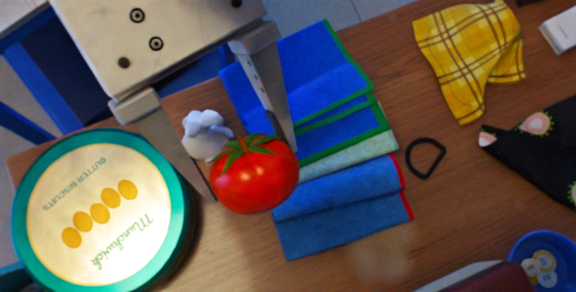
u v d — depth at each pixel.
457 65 0.688
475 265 0.593
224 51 1.252
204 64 1.392
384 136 0.653
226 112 0.681
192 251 0.640
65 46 1.292
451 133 0.677
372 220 0.637
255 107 0.675
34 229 0.580
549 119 0.667
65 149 0.601
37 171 0.595
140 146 0.603
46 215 0.584
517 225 0.651
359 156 0.642
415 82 0.693
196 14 0.309
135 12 0.296
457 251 0.643
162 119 0.318
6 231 1.435
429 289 0.568
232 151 0.341
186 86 1.378
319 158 0.642
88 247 0.576
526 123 0.673
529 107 0.686
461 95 0.678
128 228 0.581
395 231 0.648
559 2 0.722
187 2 0.306
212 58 1.396
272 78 0.341
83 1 0.285
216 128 0.622
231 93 0.679
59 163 0.597
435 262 0.639
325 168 0.637
